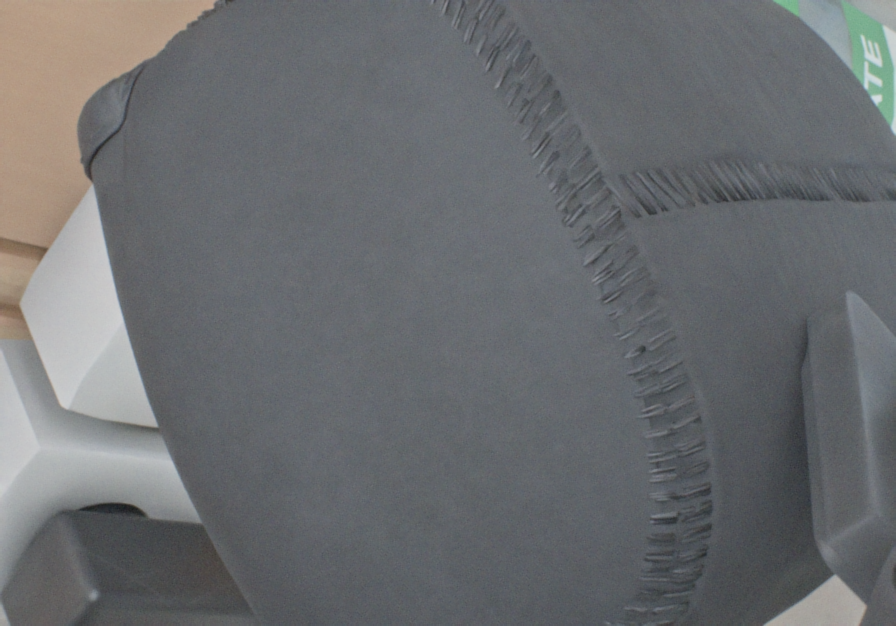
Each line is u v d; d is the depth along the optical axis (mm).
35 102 409
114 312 420
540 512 143
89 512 460
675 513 142
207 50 161
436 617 149
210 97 159
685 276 148
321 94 152
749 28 198
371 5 151
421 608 149
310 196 152
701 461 143
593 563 143
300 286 152
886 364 155
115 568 447
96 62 409
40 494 453
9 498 448
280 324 153
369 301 149
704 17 185
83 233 437
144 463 465
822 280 169
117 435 463
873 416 142
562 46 152
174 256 159
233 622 473
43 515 461
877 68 355
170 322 160
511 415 143
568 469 142
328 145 151
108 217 171
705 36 179
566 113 148
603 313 142
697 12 184
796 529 154
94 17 399
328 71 152
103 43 406
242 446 156
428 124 147
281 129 154
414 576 149
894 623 119
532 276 143
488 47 148
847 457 136
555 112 148
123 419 446
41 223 441
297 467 153
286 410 153
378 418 149
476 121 146
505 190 144
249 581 162
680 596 145
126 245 167
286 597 158
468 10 150
